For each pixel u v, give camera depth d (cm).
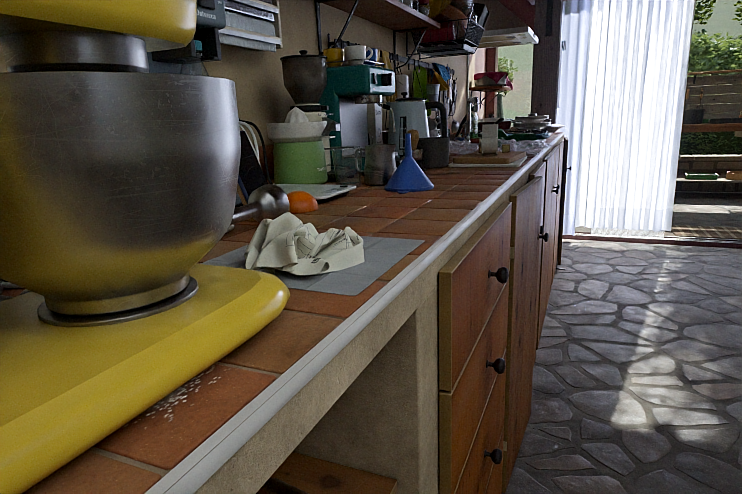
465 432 80.8
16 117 25.3
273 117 148.0
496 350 106.7
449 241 69.3
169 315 34.5
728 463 154.4
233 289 39.3
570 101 395.6
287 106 154.4
